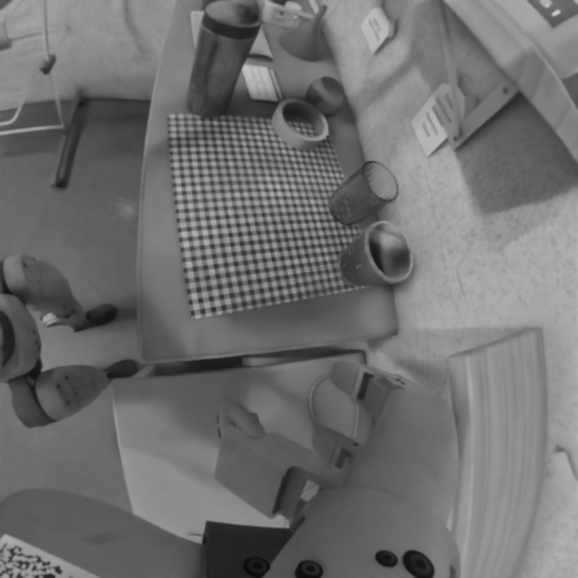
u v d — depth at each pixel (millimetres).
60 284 530
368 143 509
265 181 417
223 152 400
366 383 191
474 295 324
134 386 380
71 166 1074
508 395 175
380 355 516
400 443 88
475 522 141
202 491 382
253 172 412
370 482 75
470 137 297
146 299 322
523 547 172
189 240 355
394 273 398
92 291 1037
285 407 464
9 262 386
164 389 397
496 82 234
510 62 68
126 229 1138
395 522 50
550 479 192
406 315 451
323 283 420
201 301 346
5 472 707
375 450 88
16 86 848
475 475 147
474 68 257
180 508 362
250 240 388
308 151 464
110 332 1038
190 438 395
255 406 445
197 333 338
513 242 264
